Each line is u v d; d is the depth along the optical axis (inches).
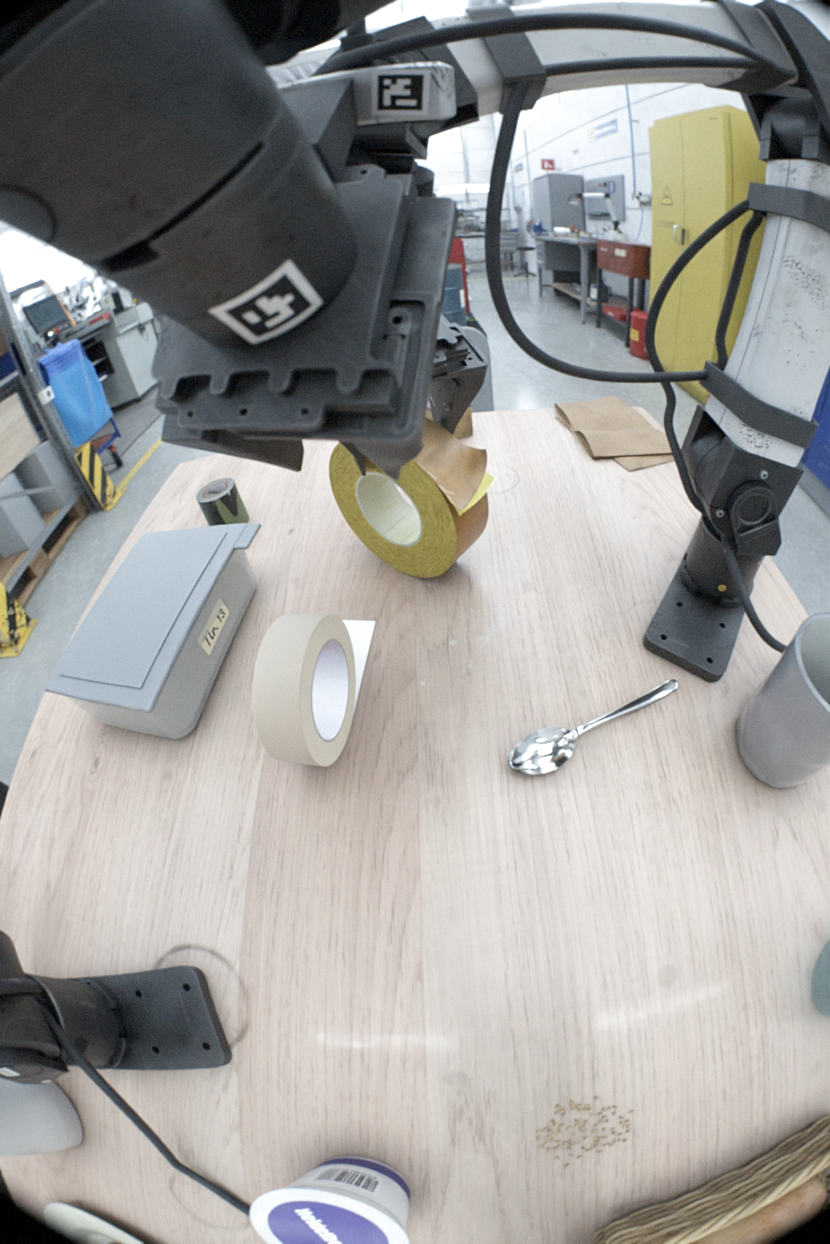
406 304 4.58
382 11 104.25
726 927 6.82
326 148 3.39
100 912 8.23
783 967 5.61
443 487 11.70
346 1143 4.40
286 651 9.11
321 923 8.36
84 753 11.82
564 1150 3.84
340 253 3.51
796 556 52.25
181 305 3.03
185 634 11.47
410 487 12.41
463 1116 4.89
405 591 15.11
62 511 75.49
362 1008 6.92
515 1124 4.59
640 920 7.50
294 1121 4.77
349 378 4.07
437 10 103.72
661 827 8.87
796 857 7.36
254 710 8.89
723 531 10.35
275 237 2.69
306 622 9.78
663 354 98.09
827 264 4.76
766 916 6.65
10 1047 2.25
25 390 67.59
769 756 8.25
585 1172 3.21
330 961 7.72
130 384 144.00
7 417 62.14
